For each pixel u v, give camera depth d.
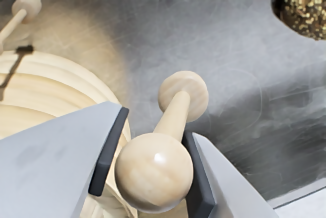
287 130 0.365
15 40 0.231
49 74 0.230
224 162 0.057
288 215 0.341
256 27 0.259
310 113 0.359
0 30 0.220
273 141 0.367
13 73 0.213
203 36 0.264
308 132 0.348
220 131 0.368
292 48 0.281
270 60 0.293
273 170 0.347
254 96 0.331
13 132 0.173
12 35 0.227
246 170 0.366
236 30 0.261
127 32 0.250
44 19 0.223
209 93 0.321
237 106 0.340
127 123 0.324
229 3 0.237
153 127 0.349
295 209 0.340
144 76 0.293
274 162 0.352
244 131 0.373
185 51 0.276
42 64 0.235
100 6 0.224
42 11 0.216
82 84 0.252
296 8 0.222
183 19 0.247
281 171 0.341
